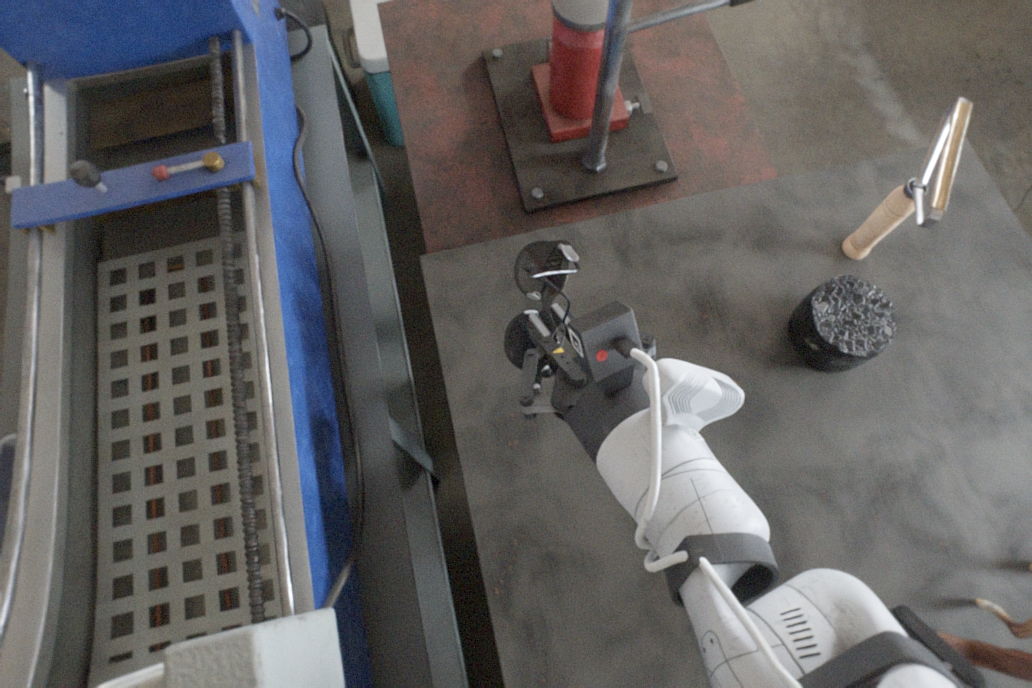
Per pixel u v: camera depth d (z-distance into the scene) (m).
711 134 1.042
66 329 0.739
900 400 0.697
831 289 0.677
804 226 0.776
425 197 1.009
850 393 0.701
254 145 0.815
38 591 0.630
